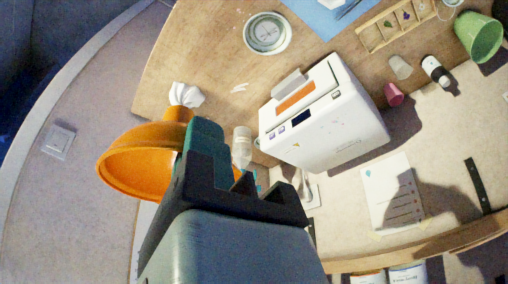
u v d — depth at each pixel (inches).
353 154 19.25
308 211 25.44
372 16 12.14
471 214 10.67
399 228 15.81
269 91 19.41
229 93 19.40
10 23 14.43
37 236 8.41
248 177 2.63
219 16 12.48
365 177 20.92
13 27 16.46
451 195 12.86
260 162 32.39
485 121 11.45
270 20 12.70
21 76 37.19
